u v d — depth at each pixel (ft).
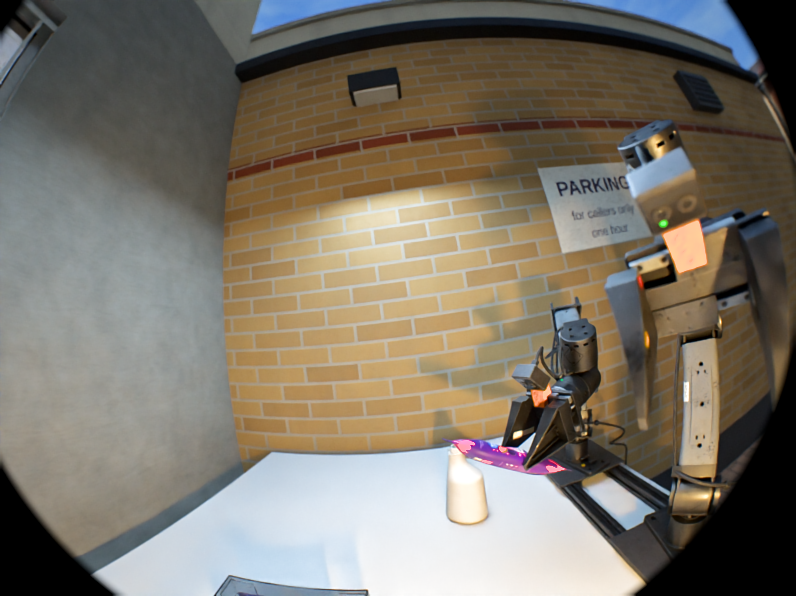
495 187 3.890
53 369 1.285
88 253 1.864
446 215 3.887
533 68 4.354
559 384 1.229
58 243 1.541
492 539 1.235
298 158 4.431
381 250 3.890
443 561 1.126
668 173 0.347
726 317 2.702
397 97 4.389
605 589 0.494
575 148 3.867
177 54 3.109
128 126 2.377
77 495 1.013
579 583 0.615
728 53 3.931
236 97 4.963
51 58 1.224
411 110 4.393
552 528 1.145
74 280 1.675
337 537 1.489
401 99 4.477
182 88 3.316
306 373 3.616
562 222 3.621
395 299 3.708
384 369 3.506
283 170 4.427
